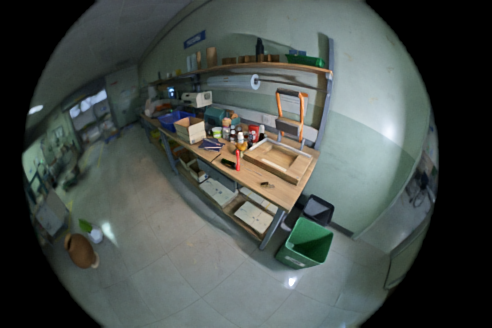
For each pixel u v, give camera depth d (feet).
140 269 2.768
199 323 1.534
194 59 4.075
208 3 2.542
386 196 1.775
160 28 5.008
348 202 3.011
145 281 2.442
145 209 4.971
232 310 2.007
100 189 5.720
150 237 3.919
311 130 3.088
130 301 1.518
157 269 2.939
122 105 14.390
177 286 2.570
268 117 3.882
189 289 2.544
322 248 2.475
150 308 1.603
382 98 1.236
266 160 2.637
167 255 3.443
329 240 2.387
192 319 1.632
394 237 1.706
